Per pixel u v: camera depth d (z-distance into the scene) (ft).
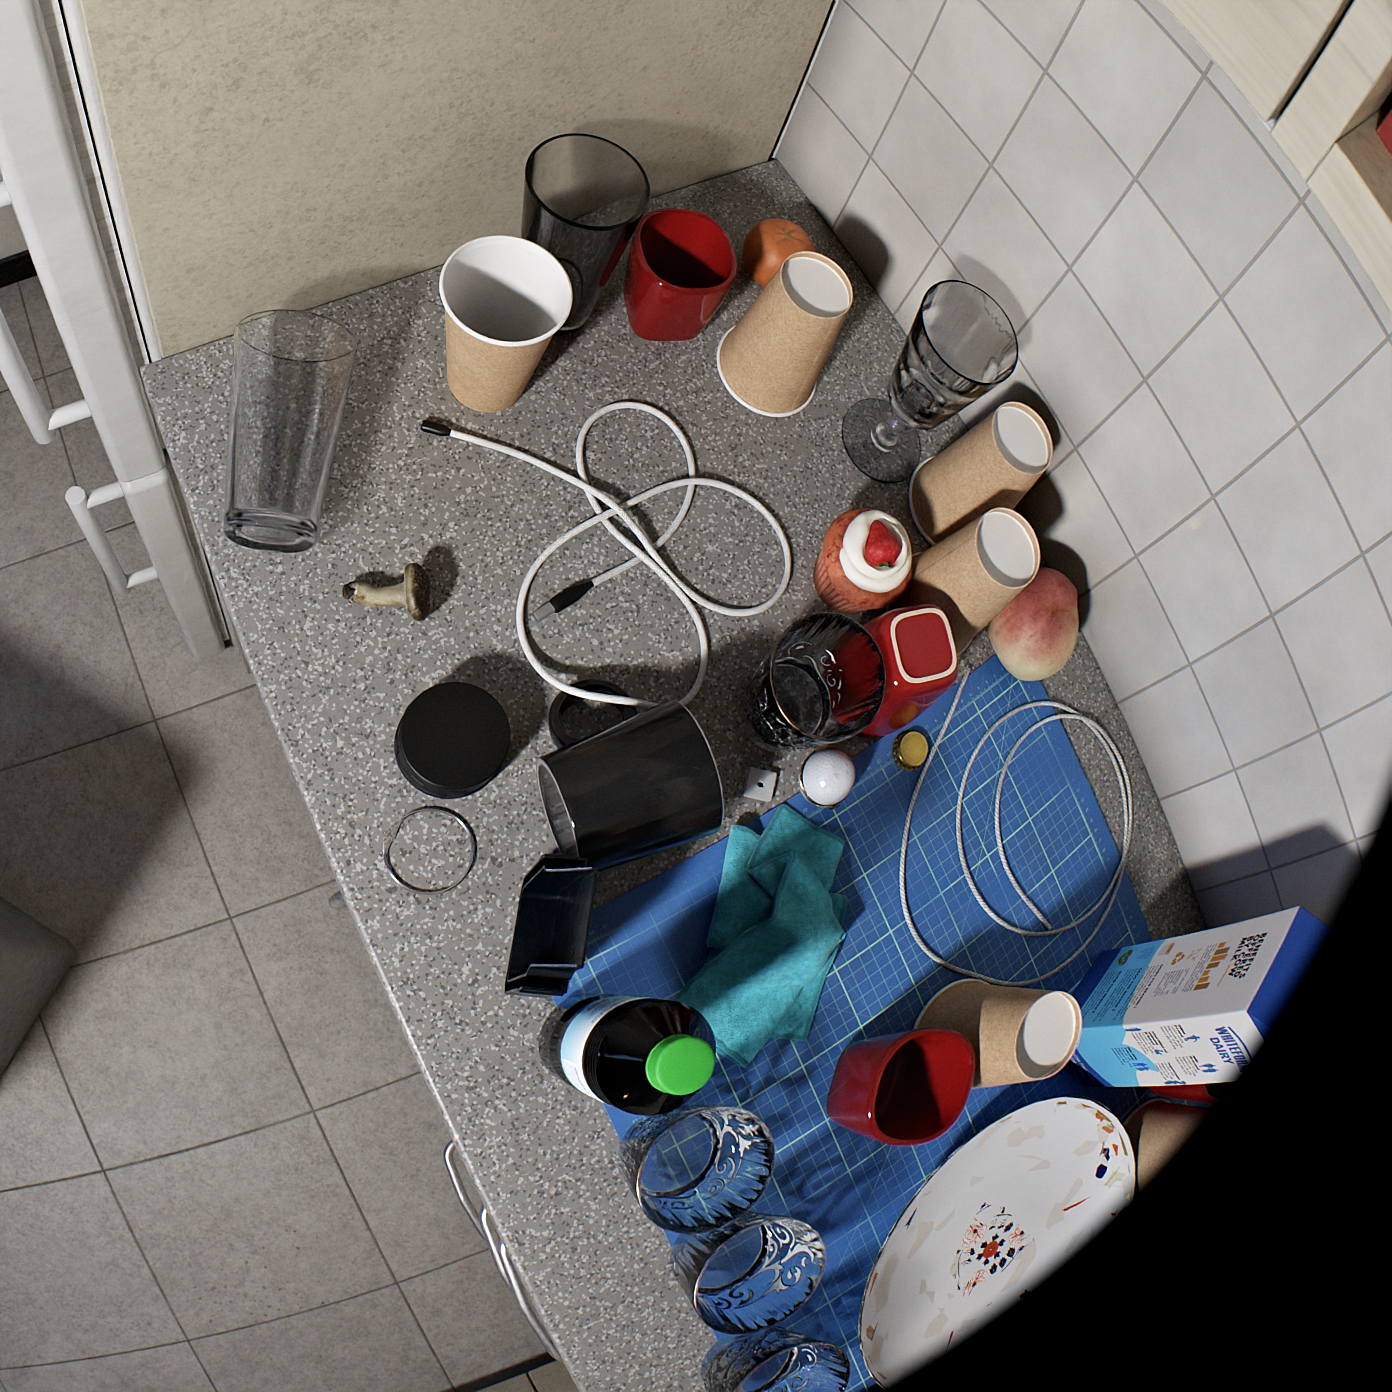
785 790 2.028
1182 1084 1.162
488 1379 3.136
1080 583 2.131
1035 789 1.945
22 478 5.780
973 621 1.988
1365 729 1.165
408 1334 3.322
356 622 2.275
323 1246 3.622
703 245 2.557
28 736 5.019
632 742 1.863
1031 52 1.847
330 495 2.434
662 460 2.461
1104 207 1.784
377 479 2.453
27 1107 3.994
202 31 1.841
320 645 2.249
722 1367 1.193
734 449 2.471
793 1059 1.692
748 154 2.914
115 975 4.384
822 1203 1.487
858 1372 1.193
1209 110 1.402
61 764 4.946
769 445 2.473
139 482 3.387
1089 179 1.804
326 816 2.052
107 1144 3.909
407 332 2.661
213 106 2.010
